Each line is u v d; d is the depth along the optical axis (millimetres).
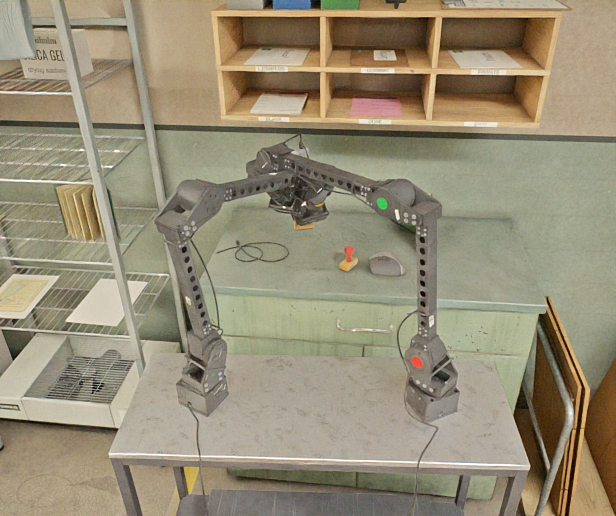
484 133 1847
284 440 1311
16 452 2328
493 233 1903
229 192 1230
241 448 1293
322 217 1632
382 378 1482
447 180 1950
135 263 2308
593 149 1831
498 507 2083
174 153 2023
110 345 2499
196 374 1399
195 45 1811
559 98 1760
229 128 1947
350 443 1301
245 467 1292
